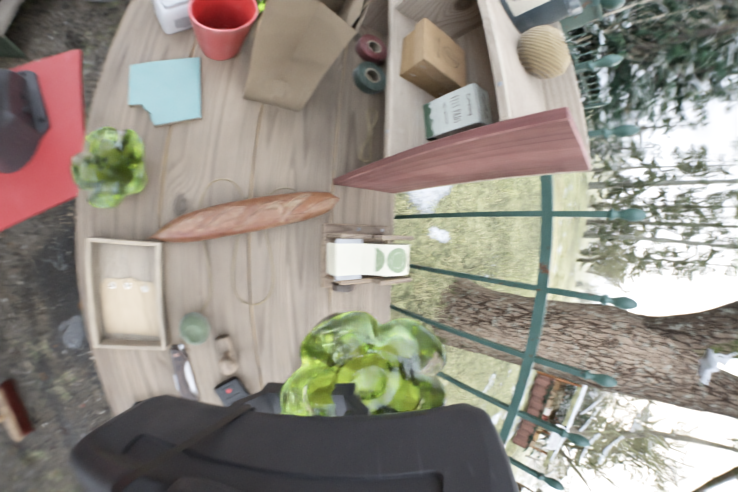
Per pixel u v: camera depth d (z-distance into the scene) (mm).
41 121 157
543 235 494
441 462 61
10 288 335
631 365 747
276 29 181
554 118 130
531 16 166
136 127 225
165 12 176
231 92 309
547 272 485
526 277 3220
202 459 59
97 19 403
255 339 374
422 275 1730
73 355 529
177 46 232
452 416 85
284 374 406
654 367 651
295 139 390
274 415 94
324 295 449
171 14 185
